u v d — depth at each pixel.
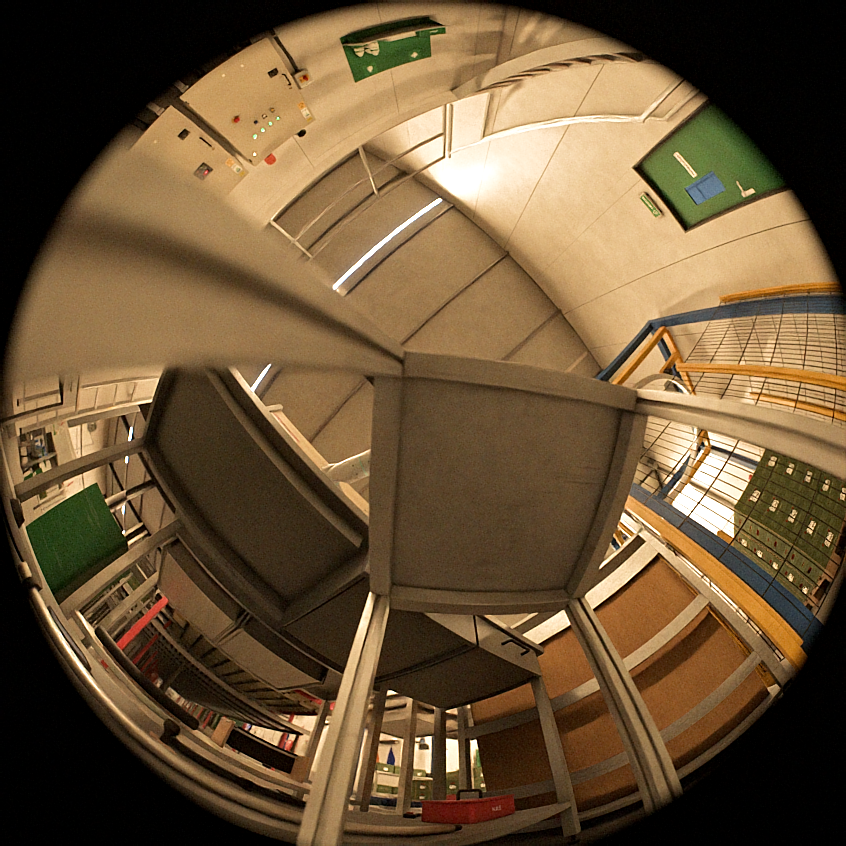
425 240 4.829
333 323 0.110
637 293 2.704
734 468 2.459
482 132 1.962
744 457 1.976
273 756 0.310
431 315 5.146
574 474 0.393
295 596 0.702
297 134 0.841
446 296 5.131
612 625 0.727
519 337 5.276
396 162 4.064
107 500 1.258
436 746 0.531
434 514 0.415
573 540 0.423
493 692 0.666
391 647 0.585
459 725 0.701
